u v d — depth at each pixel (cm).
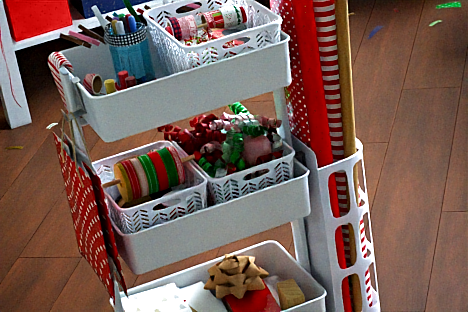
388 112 386.6
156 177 252.0
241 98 241.9
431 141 365.2
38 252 343.1
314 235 270.6
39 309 317.2
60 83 247.4
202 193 249.0
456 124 372.3
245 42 242.2
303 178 253.6
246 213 251.5
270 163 251.7
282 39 244.4
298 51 248.7
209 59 236.9
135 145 393.6
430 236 319.2
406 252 314.3
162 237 246.0
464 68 406.7
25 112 419.7
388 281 304.1
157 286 282.0
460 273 302.2
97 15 253.4
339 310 272.4
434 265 307.1
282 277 289.7
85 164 239.2
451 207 330.3
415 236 320.4
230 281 275.8
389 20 453.4
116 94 230.7
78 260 336.0
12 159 398.5
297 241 276.0
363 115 387.4
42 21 421.2
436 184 342.4
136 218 245.5
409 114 383.1
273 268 291.8
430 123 375.5
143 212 245.3
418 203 334.8
